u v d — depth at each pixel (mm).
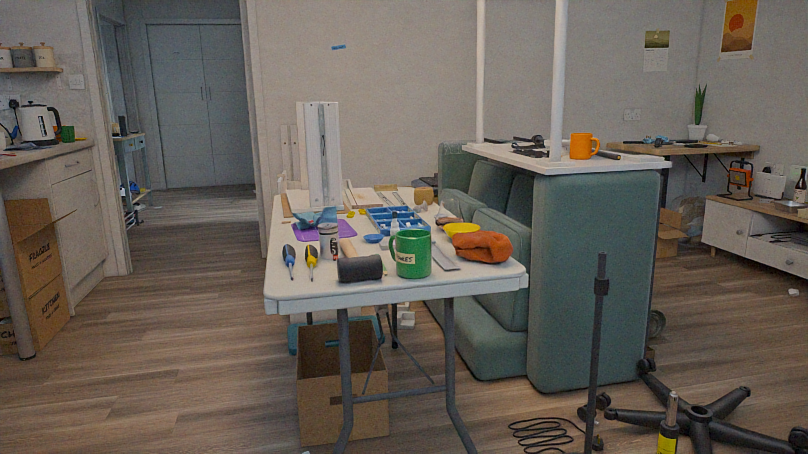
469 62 3684
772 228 3264
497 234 1277
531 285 1992
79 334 2627
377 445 1749
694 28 3999
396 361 2298
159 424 1885
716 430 1704
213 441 1786
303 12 3376
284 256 1291
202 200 6025
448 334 1280
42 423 1901
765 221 3239
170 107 6622
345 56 3494
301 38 3409
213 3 6463
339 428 1757
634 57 3947
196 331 2636
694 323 2600
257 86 3405
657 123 4118
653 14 3900
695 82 4108
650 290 2020
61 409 1987
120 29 6230
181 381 2171
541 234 1881
